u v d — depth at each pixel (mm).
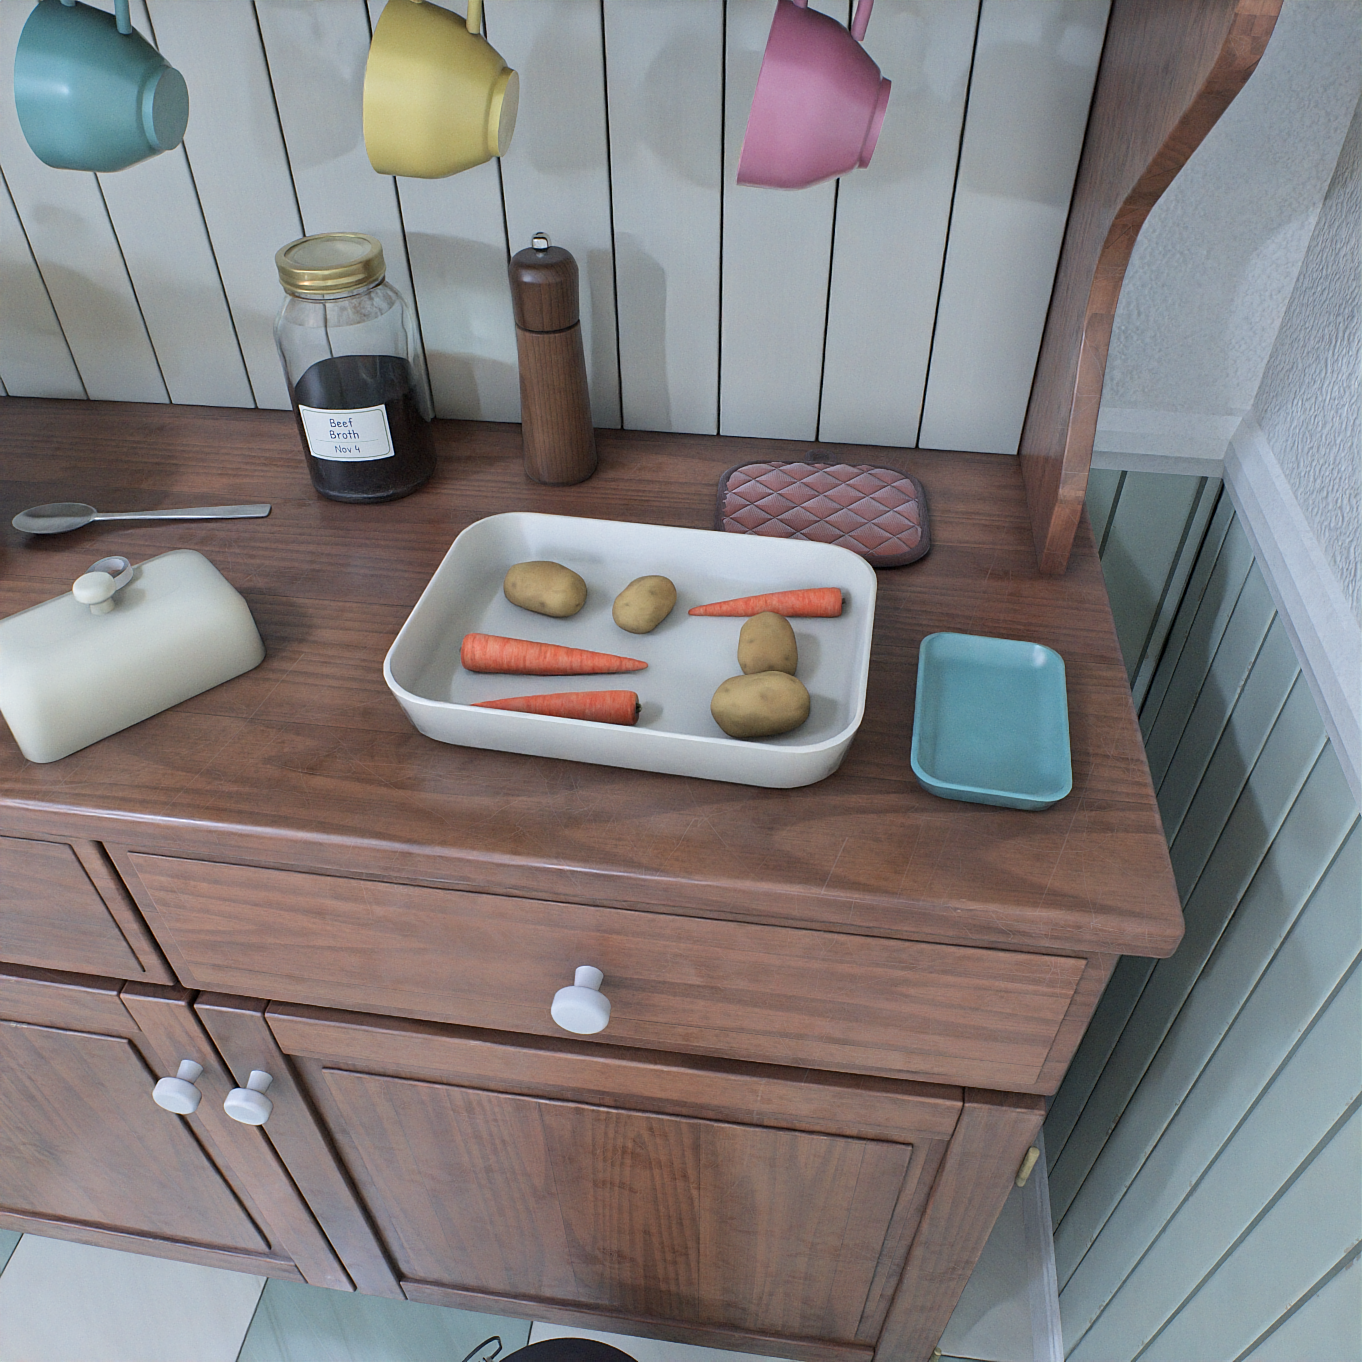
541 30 703
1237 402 830
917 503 793
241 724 644
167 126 589
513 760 620
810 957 607
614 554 736
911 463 851
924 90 696
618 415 885
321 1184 935
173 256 844
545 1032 705
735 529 768
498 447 875
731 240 778
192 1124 907
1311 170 716
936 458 857
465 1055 742
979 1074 664
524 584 688
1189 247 760
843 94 512
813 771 586
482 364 871
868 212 752
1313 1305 612
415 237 808
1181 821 912
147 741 634
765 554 714
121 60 557
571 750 605
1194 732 898
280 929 665
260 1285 1213
